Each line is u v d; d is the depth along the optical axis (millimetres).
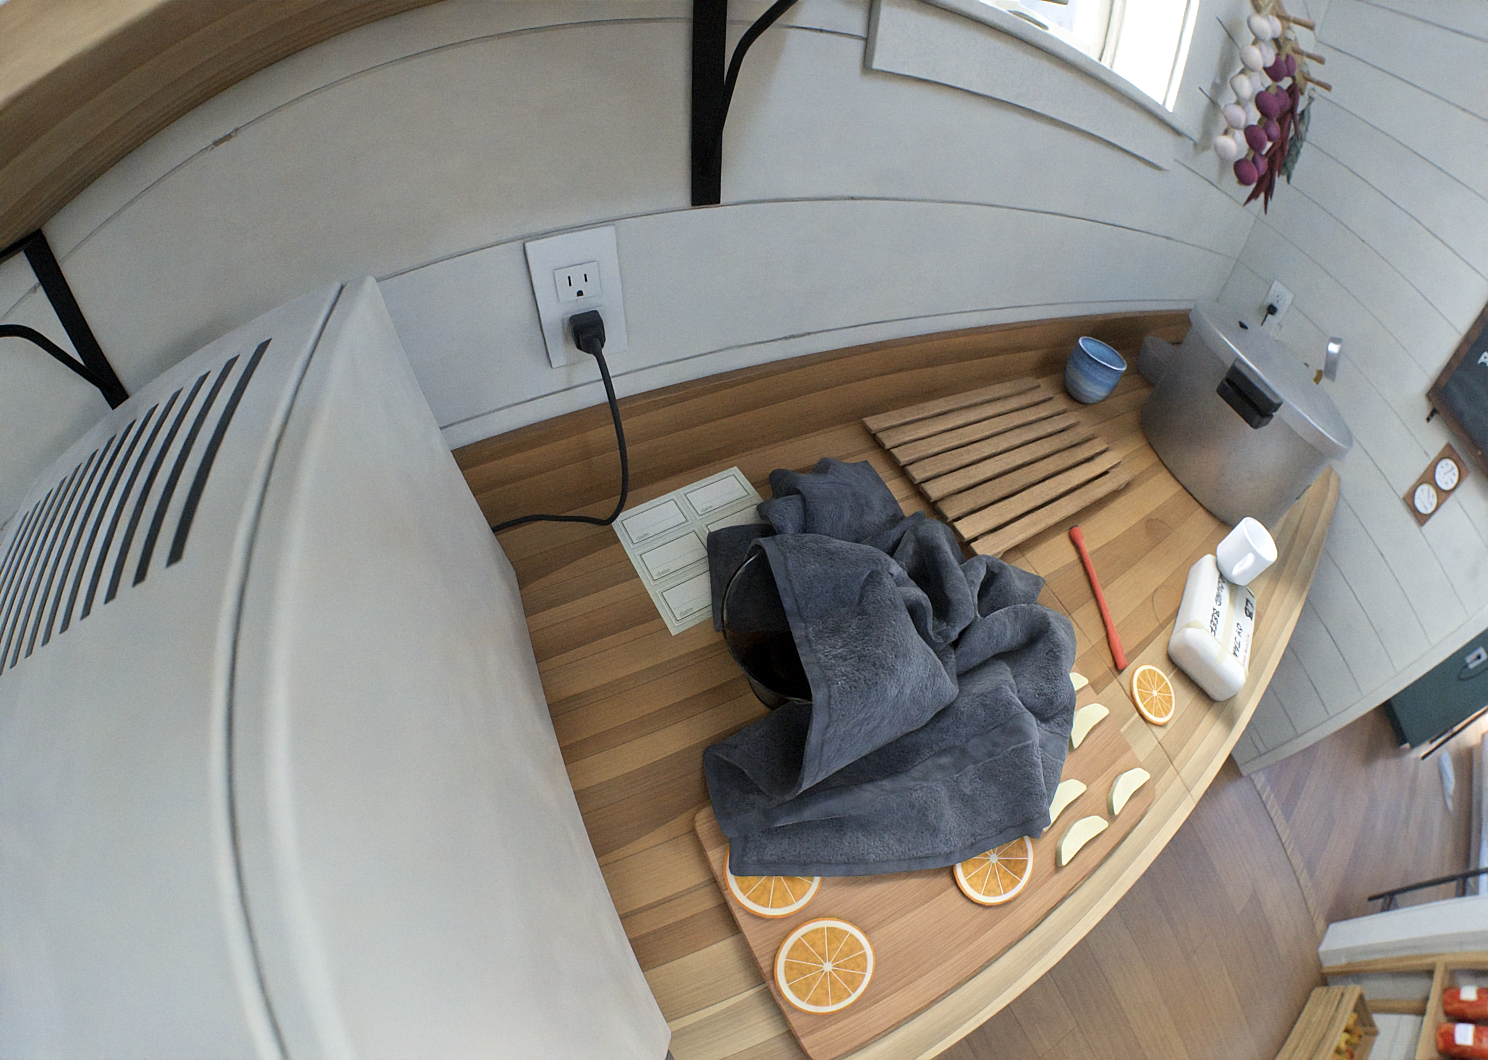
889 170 372
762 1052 217
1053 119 367
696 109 275
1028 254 523
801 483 428
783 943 251
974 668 370
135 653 65
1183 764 329
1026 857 280
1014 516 483
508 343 360
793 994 230
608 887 284
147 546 84
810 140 327
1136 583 456
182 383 138
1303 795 944
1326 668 760
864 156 354
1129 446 607
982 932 253
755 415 529
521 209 286
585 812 315
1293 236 585
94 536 82
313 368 138
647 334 414
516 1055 78
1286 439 394
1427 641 405
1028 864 276
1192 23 236
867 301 489
